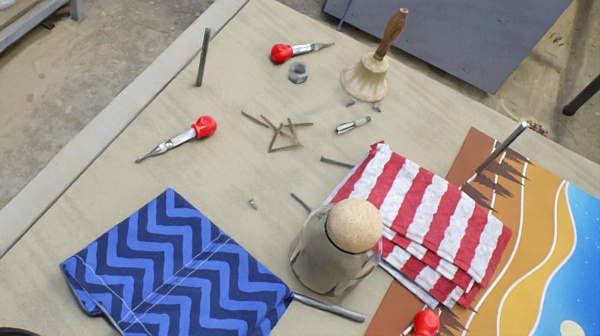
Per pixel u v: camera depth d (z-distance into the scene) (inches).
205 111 31.19
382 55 31.29
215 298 24.08
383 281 26.07
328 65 34.57
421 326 23.87
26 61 79.46
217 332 23.20
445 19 78.58
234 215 27.36
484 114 33.55
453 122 32.84
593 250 28.24
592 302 26.38
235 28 35.68
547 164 31.68
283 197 28.31
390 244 26.15
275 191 28.47
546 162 31.77
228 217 27.26
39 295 23.89
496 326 25.13
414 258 25.72
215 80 32.71
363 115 32.34
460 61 81.86
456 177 30.16
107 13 87.51
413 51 85.45
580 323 25.64
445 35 80.34
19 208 27.08
